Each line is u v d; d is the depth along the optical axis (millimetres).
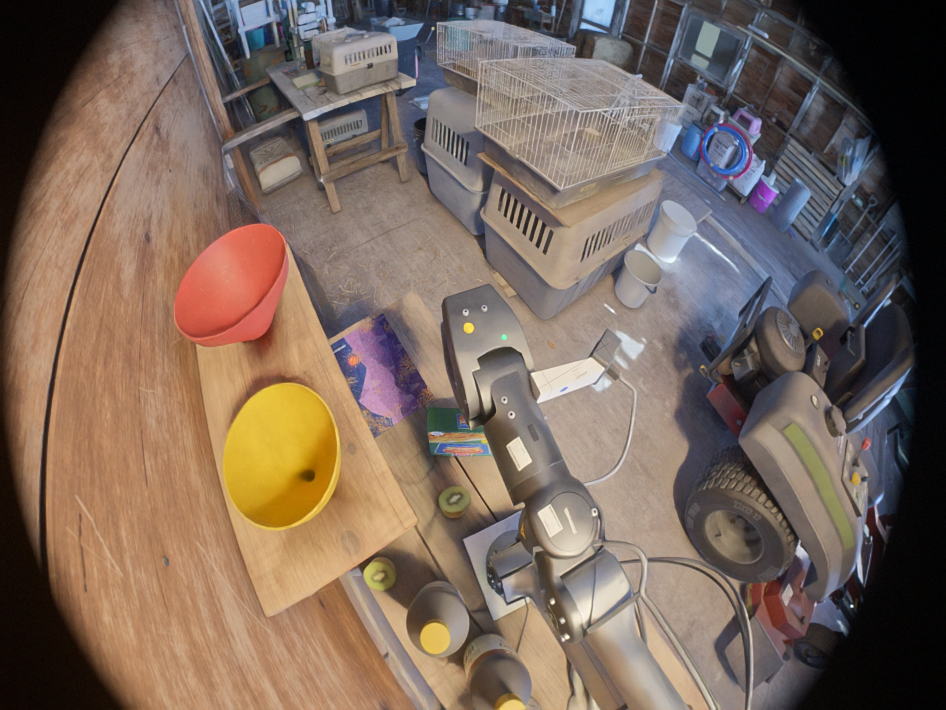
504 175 1342
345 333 738
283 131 2979
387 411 651
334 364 325
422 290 1905
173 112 472
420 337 740
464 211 2056
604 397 1612
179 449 212
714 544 1088
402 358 711
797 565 866
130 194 238
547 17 5051
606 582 228
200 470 233
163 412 209
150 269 260
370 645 377
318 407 259
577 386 336
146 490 147
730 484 940
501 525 545
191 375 292
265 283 351
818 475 587
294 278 381
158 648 90
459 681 414
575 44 3851
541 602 346
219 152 1054
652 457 1453
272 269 342
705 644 969
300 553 235
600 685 224
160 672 81
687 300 1995
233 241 326
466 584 500
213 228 623
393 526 254
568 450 1474
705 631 1002
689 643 986
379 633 574
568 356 1725
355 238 2118
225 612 162
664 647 422
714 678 872
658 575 1168
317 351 332
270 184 2324
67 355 108
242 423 238
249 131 1559
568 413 1566
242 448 238
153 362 218
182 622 118
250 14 1949
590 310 1888
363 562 509
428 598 352
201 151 697
